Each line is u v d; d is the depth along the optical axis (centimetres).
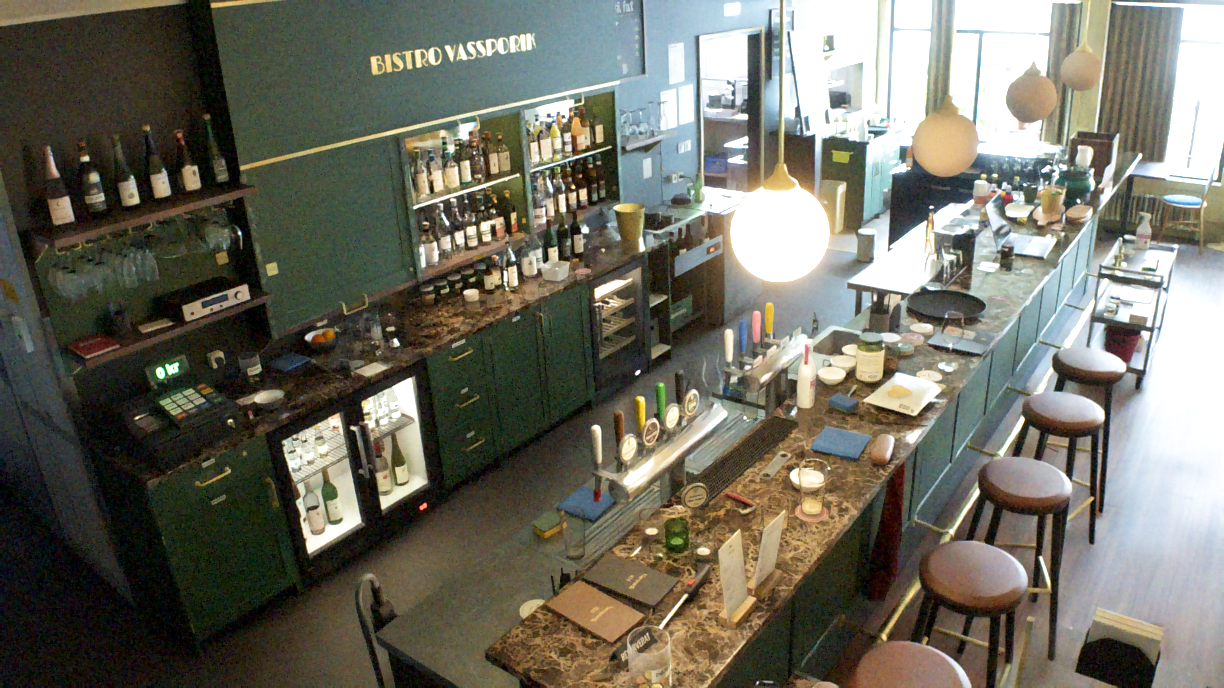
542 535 290.9
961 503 452.6
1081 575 392.4
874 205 922.1
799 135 790.1
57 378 356.1
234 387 411.0
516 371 502.0
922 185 714.4
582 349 547.7
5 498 495.9
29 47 318.6
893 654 254.8
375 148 441.1
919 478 397.3
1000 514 332.2
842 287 756.7
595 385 567.8
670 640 208.5
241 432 368.7
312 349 449.4
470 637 248.1
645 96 645.8
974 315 377.8
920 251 548.0
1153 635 154.7
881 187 928.8
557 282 525.8
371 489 431.8
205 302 374.0
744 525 250.2
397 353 439.3
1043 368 592.4
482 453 492.4
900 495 338.1
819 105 808.8
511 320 489.6
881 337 324.6
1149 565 394.5
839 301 726.7
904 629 369.3
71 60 332.6
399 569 425.7
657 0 634.1
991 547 298.5
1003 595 275.6
